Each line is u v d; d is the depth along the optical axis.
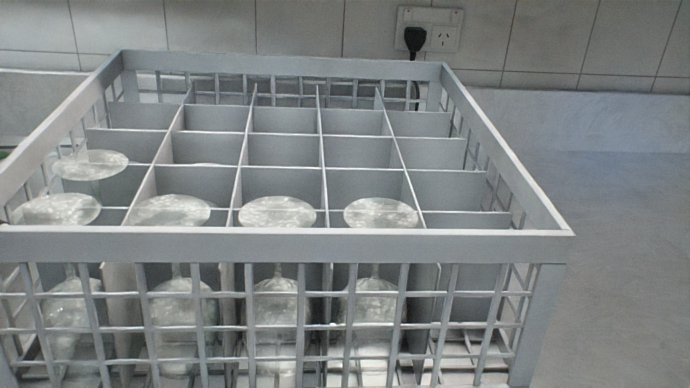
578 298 0.732
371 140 0.746
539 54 1.056
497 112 1.090
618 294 0.745
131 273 0.554
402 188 0.671
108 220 0.559
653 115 1.121
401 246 0.472
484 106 1.081
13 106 1.007
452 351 0.635
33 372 0.573
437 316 0.657
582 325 0.687
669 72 1.096
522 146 1.131
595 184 1.019
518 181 0.586
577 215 0.918
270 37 1.000
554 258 0.492
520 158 1.095
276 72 0.889
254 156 0.743
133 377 0.575
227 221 0.544
